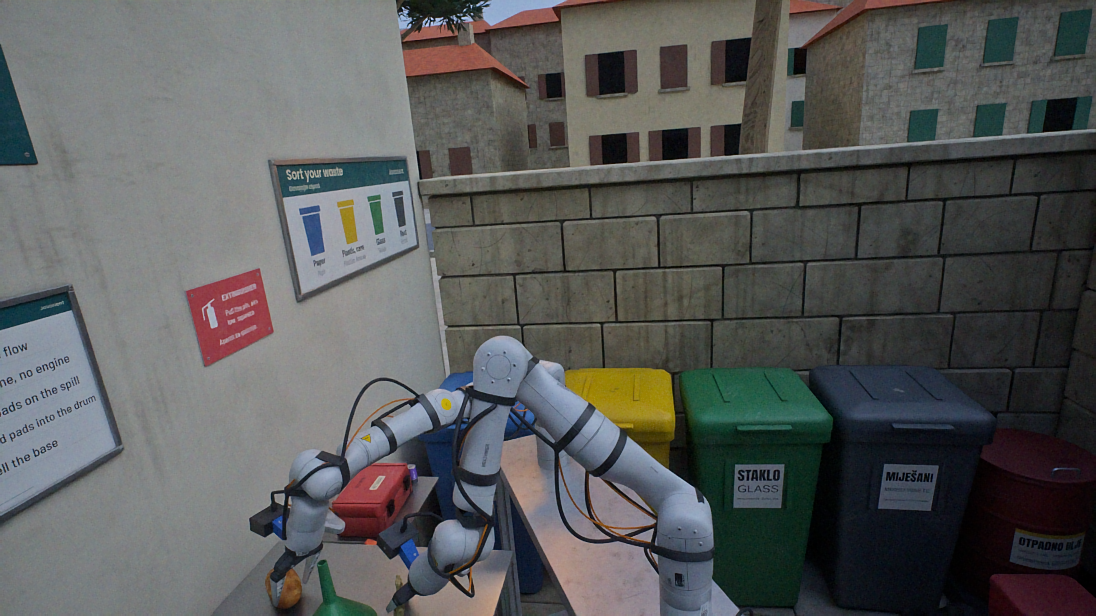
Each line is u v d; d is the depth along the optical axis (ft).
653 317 8.290
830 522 7.159
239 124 4.546
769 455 6.481
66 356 3.105
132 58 3.592
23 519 2.885
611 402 6.871
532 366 3.085
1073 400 7.535
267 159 4.879
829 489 7.104
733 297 8.048
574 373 7.898
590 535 4.528
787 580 7.086
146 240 3.655
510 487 5.321
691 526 2.979
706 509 3.111
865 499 6.561
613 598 3.872
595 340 8.530
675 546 3.033
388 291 7.154
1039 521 6.505
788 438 6.317
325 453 3.525
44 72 3.052
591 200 8.002
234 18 4.525
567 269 8.284
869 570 6.896
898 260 7.586
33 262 2.969
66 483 3.070
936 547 6.618
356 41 6.515
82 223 3.237
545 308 8.516
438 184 8.136
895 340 7.882
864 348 7.978
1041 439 7.133
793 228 7.666
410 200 7.882
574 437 3.027
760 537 6.899
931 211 7.338
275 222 4.962
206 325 4.125
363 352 6.464
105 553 3.316
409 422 3.981
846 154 7.221
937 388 6.578
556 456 3.131
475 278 8.564
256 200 4.723
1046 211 7.141
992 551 6.921
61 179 3.126
